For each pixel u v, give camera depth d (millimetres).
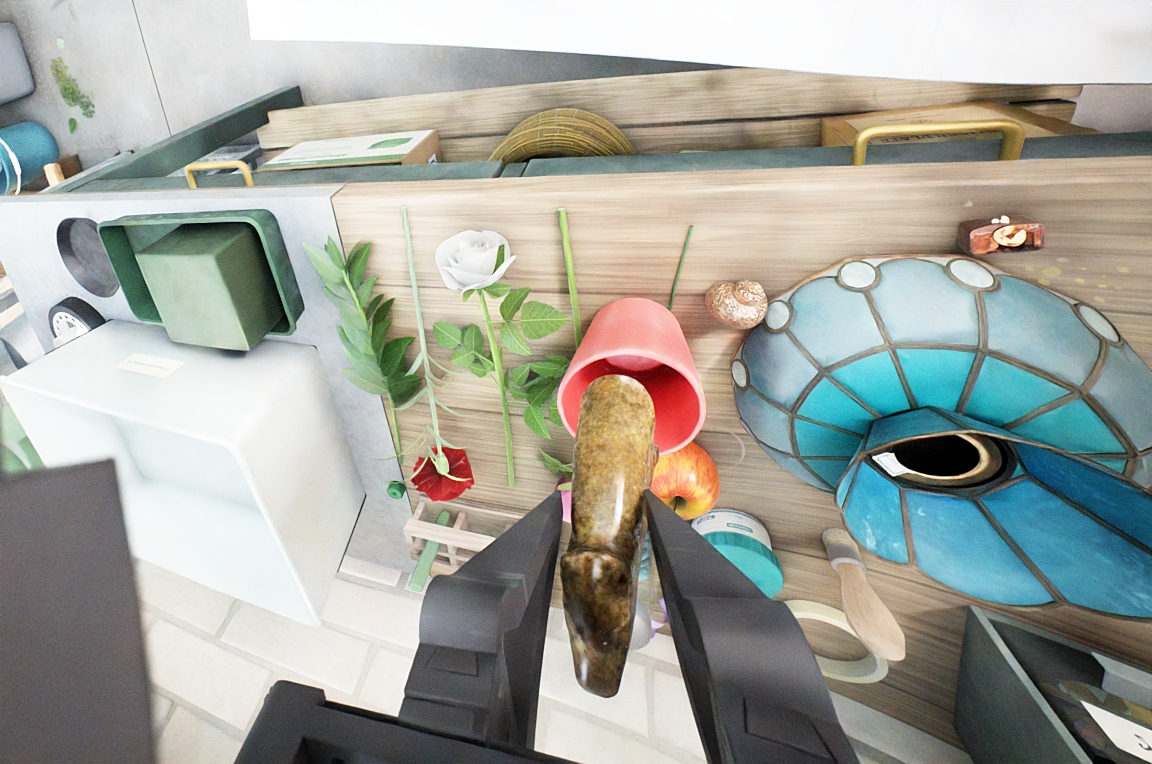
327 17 556
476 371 539
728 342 444
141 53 1738
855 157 443
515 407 557
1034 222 320
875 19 379
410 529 618
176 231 609
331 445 637
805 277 400
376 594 750
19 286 874
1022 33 352
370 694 628
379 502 709
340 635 701
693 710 126
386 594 748
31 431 675
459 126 1237
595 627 149
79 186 933
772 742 92
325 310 605
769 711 96
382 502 706
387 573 780
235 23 1559
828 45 397
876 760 522
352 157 1177
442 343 537
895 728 536
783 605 107
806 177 388
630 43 457
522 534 159
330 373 642
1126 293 330
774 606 106
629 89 1069
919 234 357
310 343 635
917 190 348
